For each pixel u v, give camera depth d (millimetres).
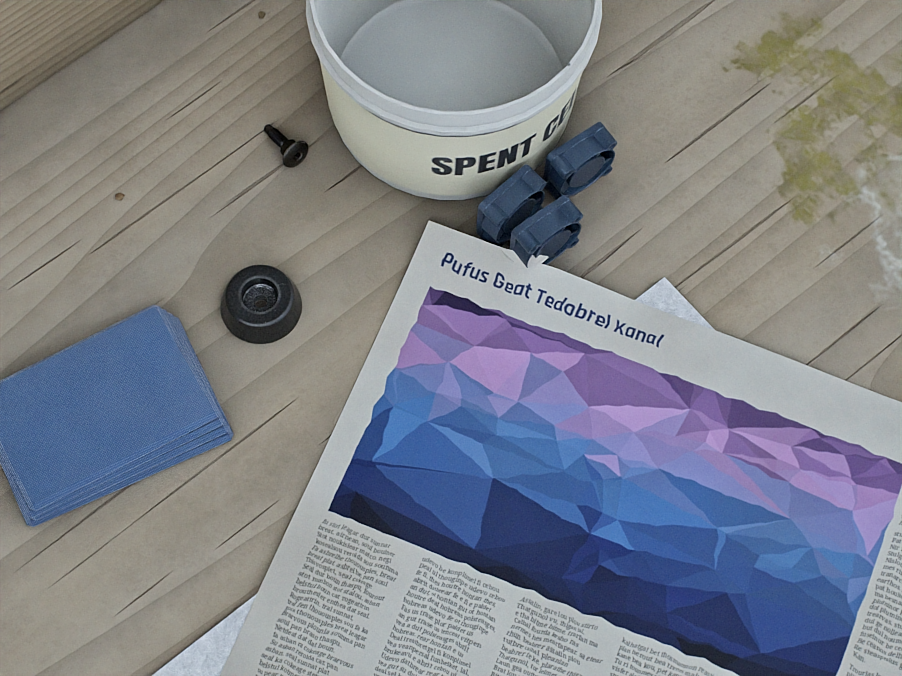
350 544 993
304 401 1023
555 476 1007
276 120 1080
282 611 980
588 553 993
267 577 986
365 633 977
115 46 1095
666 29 1104
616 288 1048
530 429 1016
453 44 1095
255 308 1034
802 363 1035
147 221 1058
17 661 974
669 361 1030
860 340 1040
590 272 1051
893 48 1102
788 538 998
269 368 1029
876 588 989
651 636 979
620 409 1021
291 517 1001
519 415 1018
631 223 1062
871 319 1044
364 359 1032
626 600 985
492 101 1083
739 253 1057
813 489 1007
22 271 1047
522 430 1016
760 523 1000
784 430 1018
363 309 1042
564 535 996
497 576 988
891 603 987
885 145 1081
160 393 1004
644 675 972
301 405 1023
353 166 1071
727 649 977
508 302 1040
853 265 1055
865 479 1010
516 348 1033
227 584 989
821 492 1006
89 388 1004
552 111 1009
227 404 1022
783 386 1027
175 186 1065
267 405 1022
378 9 1098
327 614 980
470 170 1027
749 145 1079
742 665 975
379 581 986
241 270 1034
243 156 1072
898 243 1060
